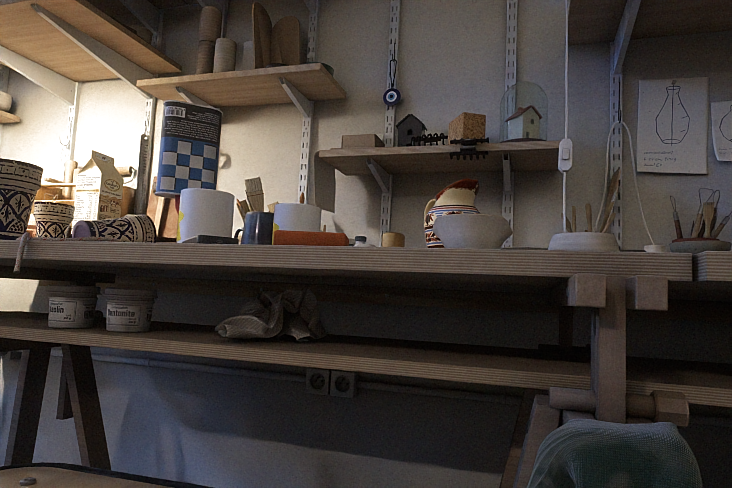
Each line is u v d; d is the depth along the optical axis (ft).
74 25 4.504
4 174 2.409
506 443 4.099
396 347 2.478
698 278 1.437
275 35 4.887
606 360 1.382
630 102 4.098
